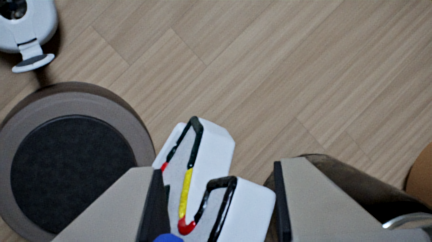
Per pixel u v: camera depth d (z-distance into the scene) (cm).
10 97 40.2
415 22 48.5
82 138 35.3
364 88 48.2
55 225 35.7
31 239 36.2
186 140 18.6
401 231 11.2
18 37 37.7
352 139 48.6
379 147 49.5
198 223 14.6
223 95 44.7
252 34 44.6
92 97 35.9
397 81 49.0
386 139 49.6
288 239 12.5
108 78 42.0
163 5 42.2
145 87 42.8
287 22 45.2
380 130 49.3
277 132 46.5
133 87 42.6
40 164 34.8
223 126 45.1
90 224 12.9
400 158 50.3
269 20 44.8
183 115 44.0
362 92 48.2
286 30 45.3
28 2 37.6
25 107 34.8
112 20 41.4
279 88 46.0
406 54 48.8
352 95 48.0
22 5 37.7
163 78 43.1
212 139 17.7
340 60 47.1
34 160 34.7
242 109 45.3
